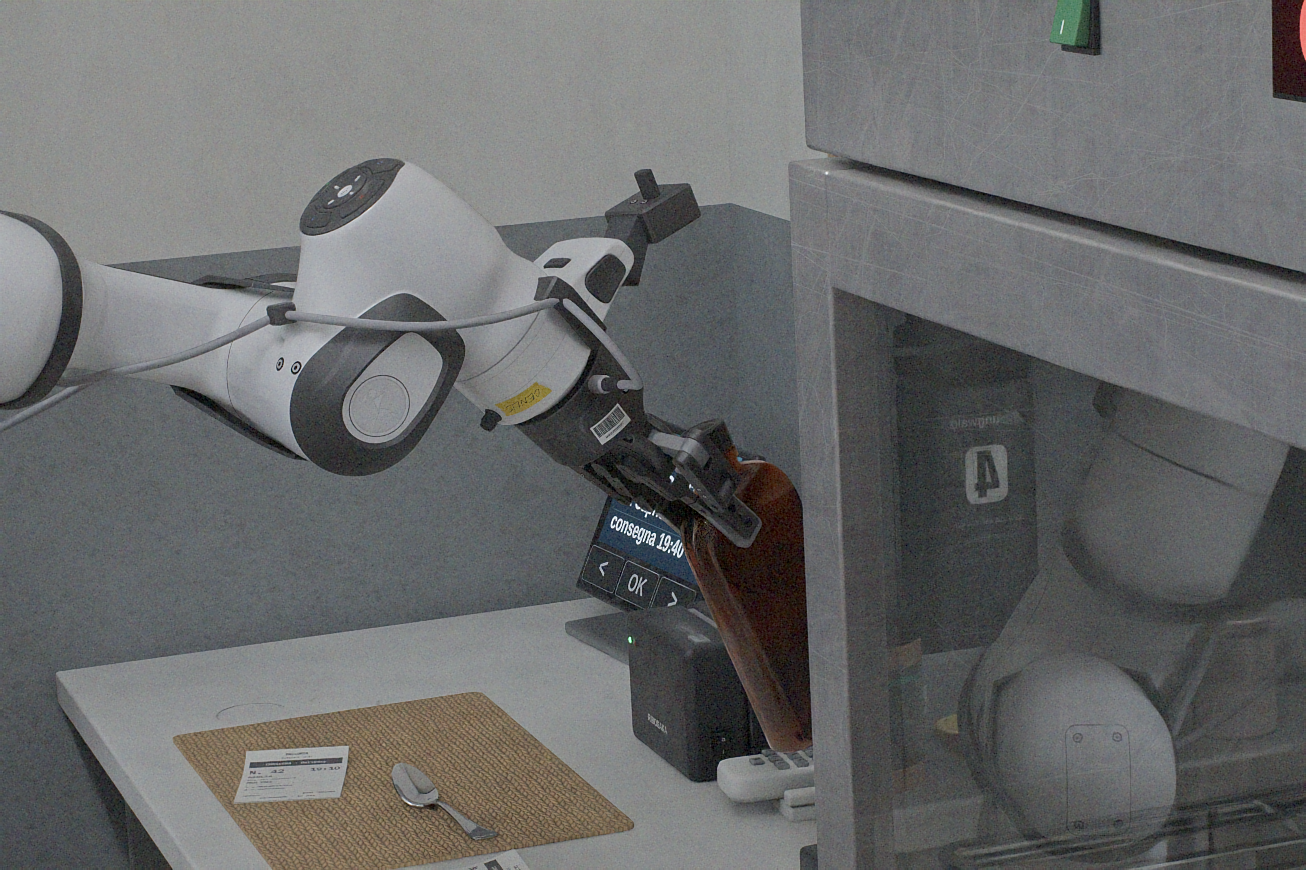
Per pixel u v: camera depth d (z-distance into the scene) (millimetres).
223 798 2529
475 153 2995
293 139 2936
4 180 2857
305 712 2759
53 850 2976
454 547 3054
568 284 1976
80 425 2917
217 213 2925
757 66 2983
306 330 1928
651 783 2523
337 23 2931
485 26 2977
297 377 1919
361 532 3021
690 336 3096
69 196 2878
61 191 2875
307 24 2922
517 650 2916
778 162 2962
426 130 2976
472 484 3049
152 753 2667
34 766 2957
